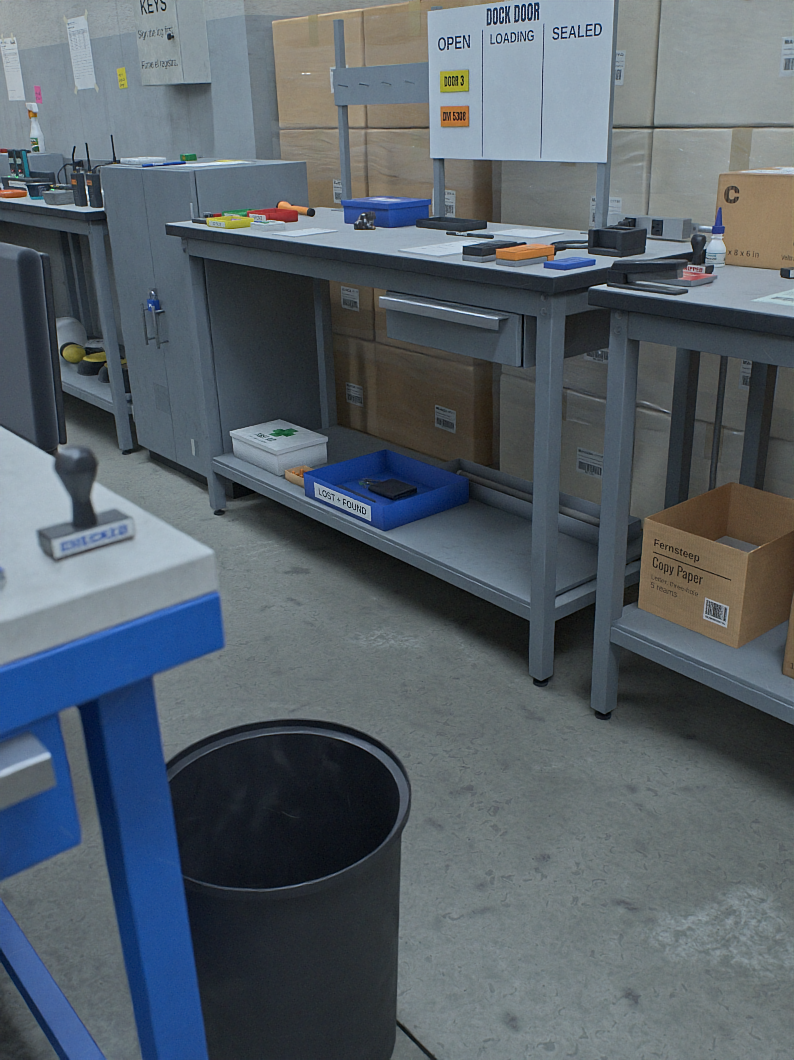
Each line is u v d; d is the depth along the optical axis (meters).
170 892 0.817
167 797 0.787
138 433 3.781
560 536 2.544
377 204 2.668
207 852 1.427
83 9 4.274
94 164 4.522
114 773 0.749
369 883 1.201
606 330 2.187
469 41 2.568
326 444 3.291
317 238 2.515
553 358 1.975
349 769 1.418
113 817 0.769
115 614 0.654
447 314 2.114
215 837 1.433
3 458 0.889
